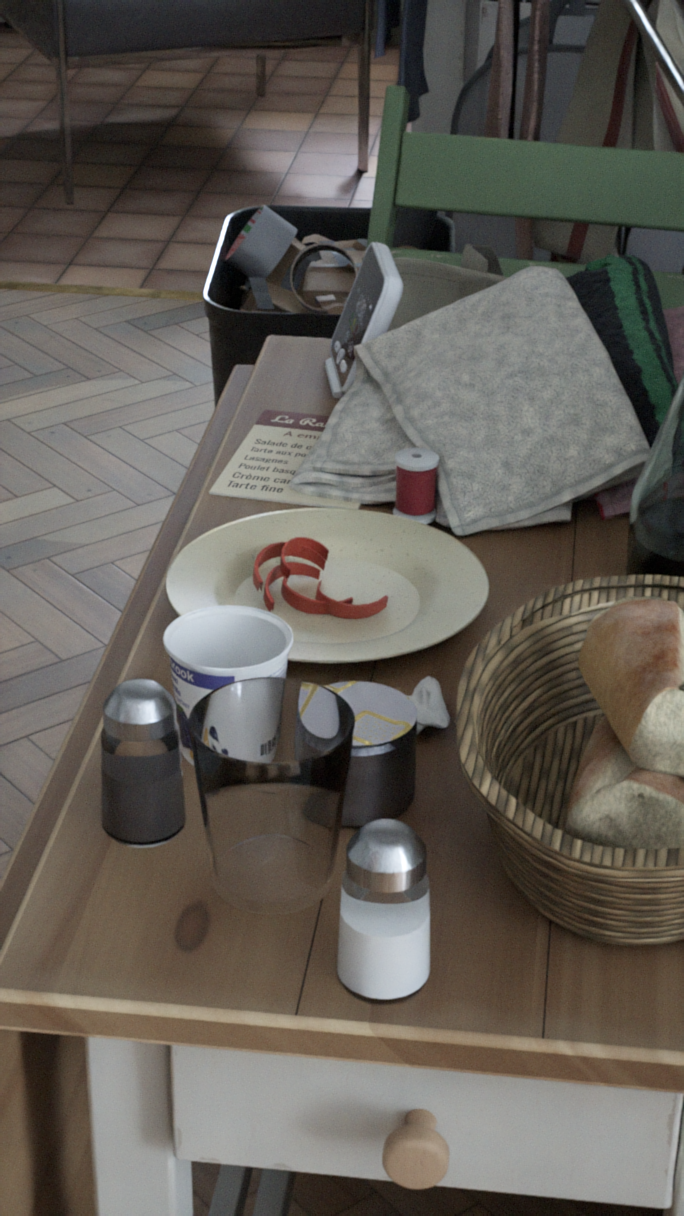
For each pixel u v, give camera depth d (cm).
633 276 142.1
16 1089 100.3
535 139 221.6
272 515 128.5
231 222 260.9
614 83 213.4
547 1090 92.8
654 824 95.9
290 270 250.7
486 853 100.4
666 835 95.9
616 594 109.6
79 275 386.1
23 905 96.3
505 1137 94.4
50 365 347.4
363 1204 180.4
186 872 98.7
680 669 96.1
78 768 111.2
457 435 132.5
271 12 420.2
